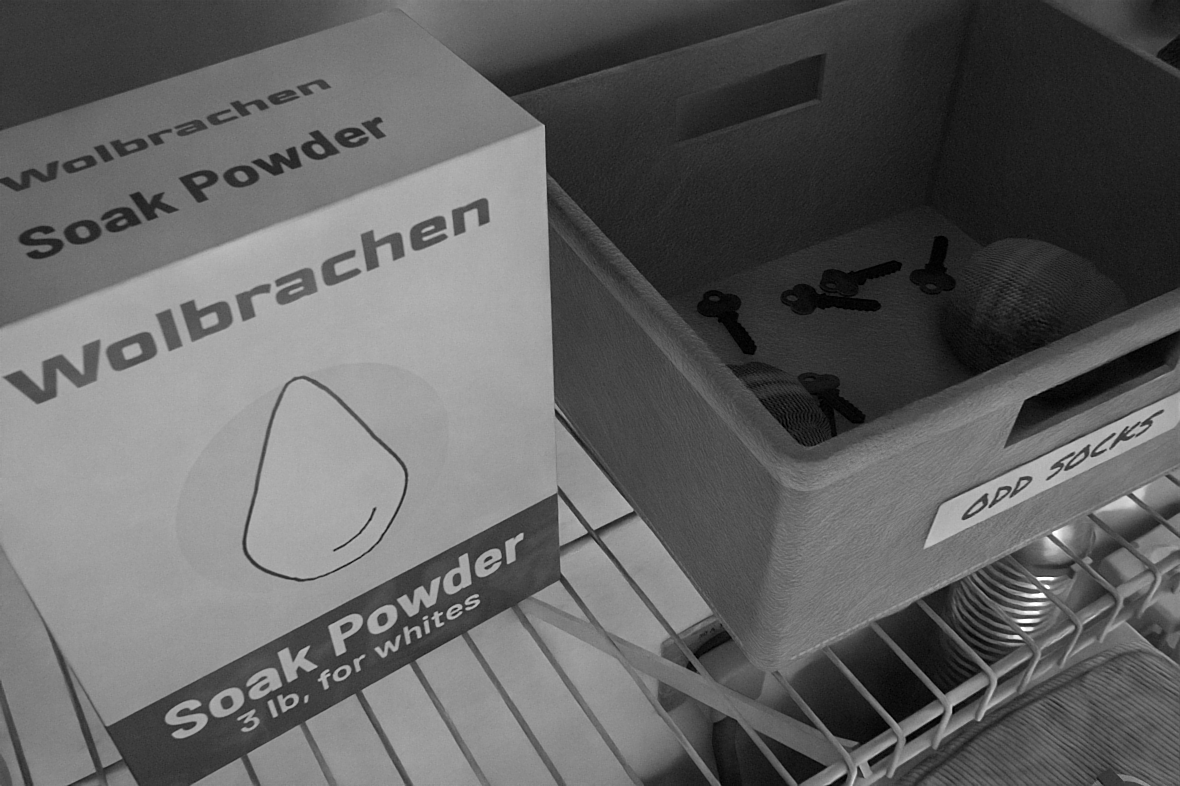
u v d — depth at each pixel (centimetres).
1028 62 61.6
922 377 61.2
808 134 63.4
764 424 39.0
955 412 40.0
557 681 95.1
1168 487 147.7
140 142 35.9
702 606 100.5
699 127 64.9
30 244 32.4
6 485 32.9
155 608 39.2
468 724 91.8
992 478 46.3
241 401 36.0
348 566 43.7
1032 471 47.5
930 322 64.2
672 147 59.4
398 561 45.3
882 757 154.1
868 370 61.6
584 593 88.9
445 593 48.4
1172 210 56.7
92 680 39.5
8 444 32.2
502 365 42.0
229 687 44.0
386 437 40.7
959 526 47.7
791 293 65.7
